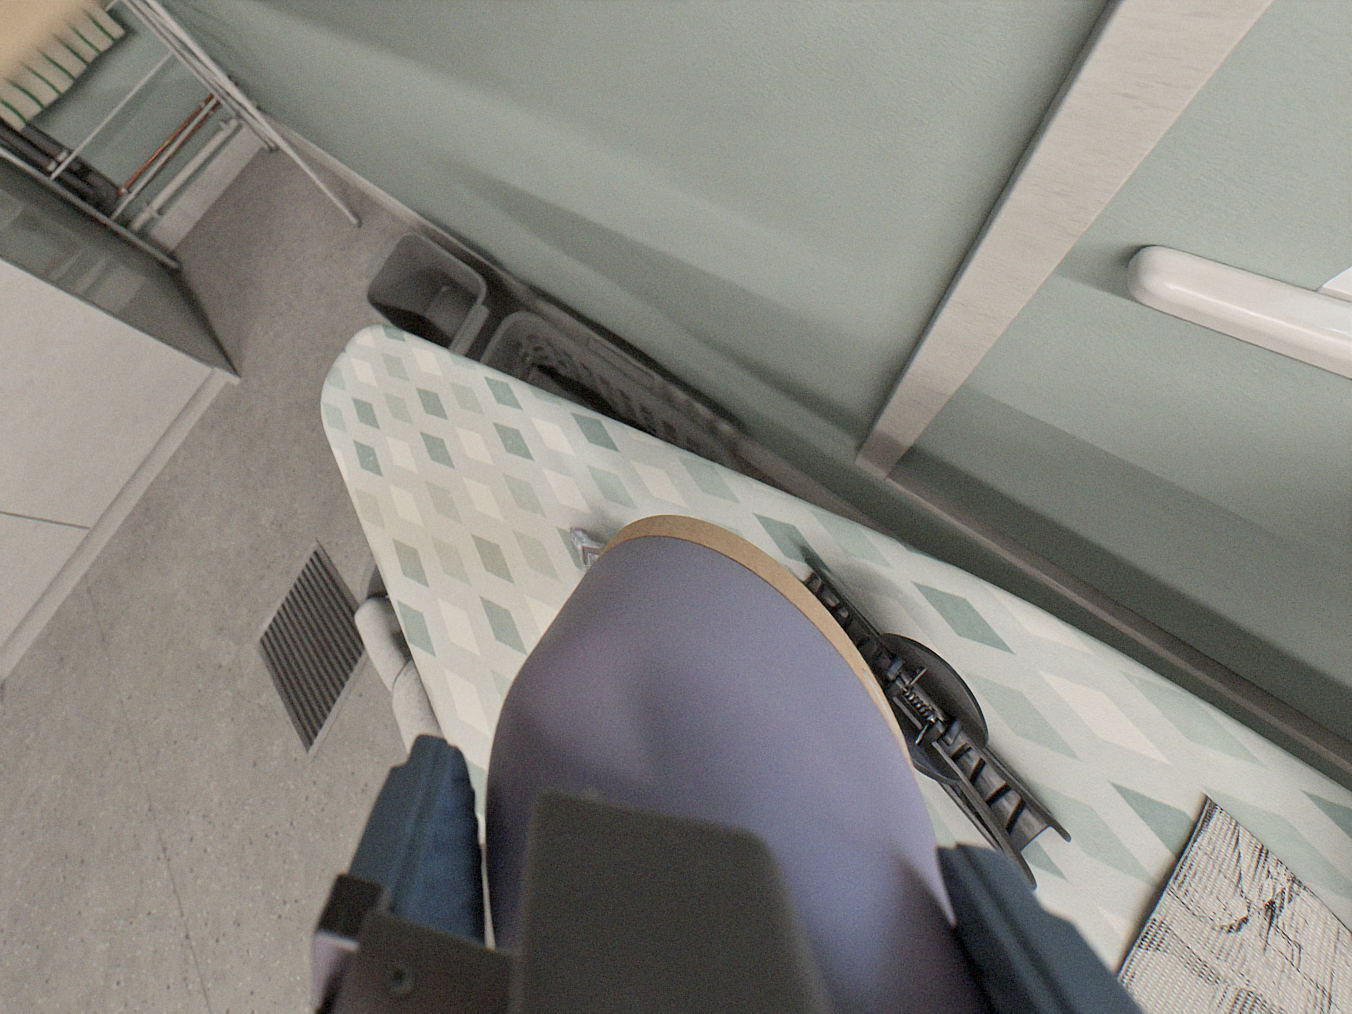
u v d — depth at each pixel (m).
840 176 0.344
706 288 0.596
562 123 0.539
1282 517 0.310
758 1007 0.055
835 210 0.370
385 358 0.522
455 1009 0.075
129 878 0.949
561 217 0.737
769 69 0.320
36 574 1.174
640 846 0.071
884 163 0.314
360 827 0.877
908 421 0.481
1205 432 0.302
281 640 1.074
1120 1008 0.075
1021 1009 0.081
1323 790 0.233
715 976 0.058
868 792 0.109
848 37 0.272
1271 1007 0.211
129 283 1.441
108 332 1.165
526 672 0.134
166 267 1.879
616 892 0.066
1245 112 0.193
